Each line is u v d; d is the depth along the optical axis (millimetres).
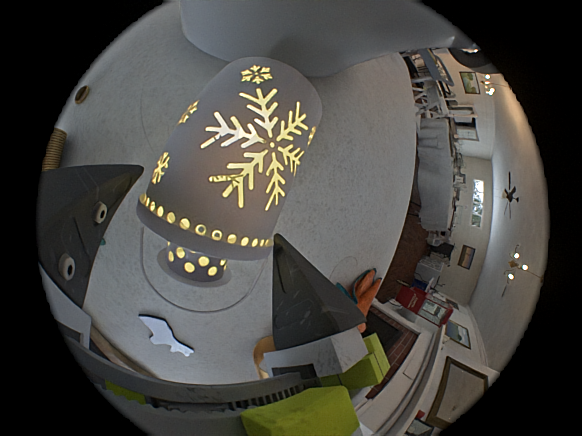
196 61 55
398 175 225
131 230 71
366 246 212
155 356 84
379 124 173
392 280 2406
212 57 60
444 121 767
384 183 203
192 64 55
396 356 697
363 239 203
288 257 68
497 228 1674
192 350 109
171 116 67
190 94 68
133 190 67
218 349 130
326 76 115
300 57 66
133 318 72
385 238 242
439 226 1218
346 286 213
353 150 157
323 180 145
